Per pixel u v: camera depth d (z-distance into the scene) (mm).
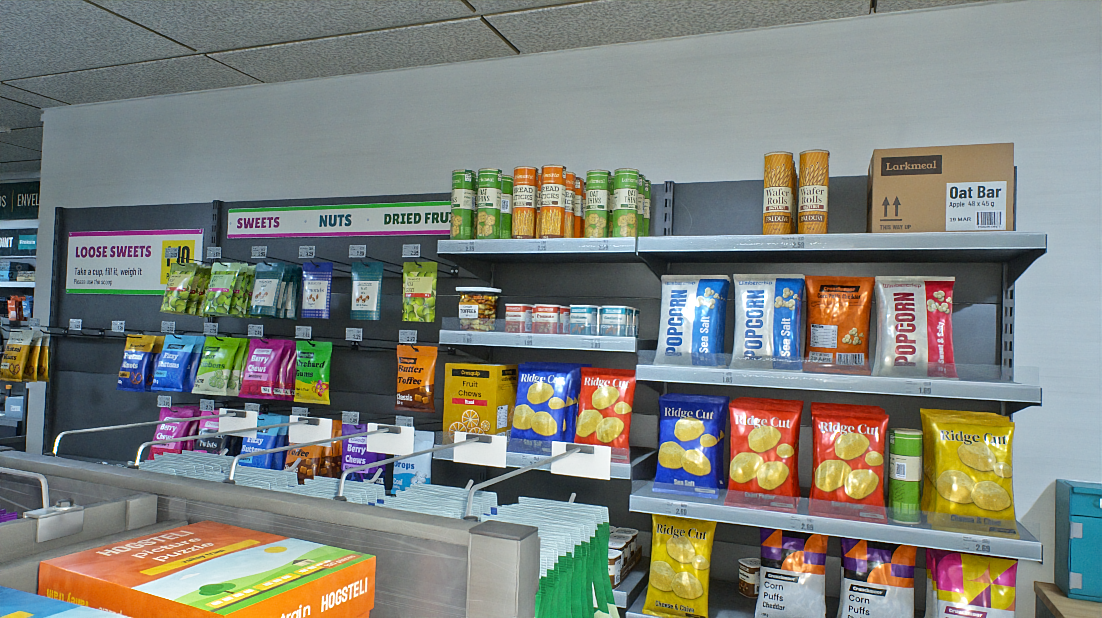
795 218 2255
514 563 501
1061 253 2148
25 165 5191
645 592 2266
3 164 5183
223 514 613
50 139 3741
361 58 2882
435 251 2852
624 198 2266
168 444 2846
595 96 2689
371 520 551
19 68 3149
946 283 1938
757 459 1993
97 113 3625
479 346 2669
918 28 2309
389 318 2915
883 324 1941
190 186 3385
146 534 587
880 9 2308
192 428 2907
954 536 1797
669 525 2122
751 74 2489
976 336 2177
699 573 2041
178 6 2470
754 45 2490
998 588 1805
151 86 3331
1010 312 2171
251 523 601
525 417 2283
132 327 3419
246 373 2731
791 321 2016
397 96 2998
